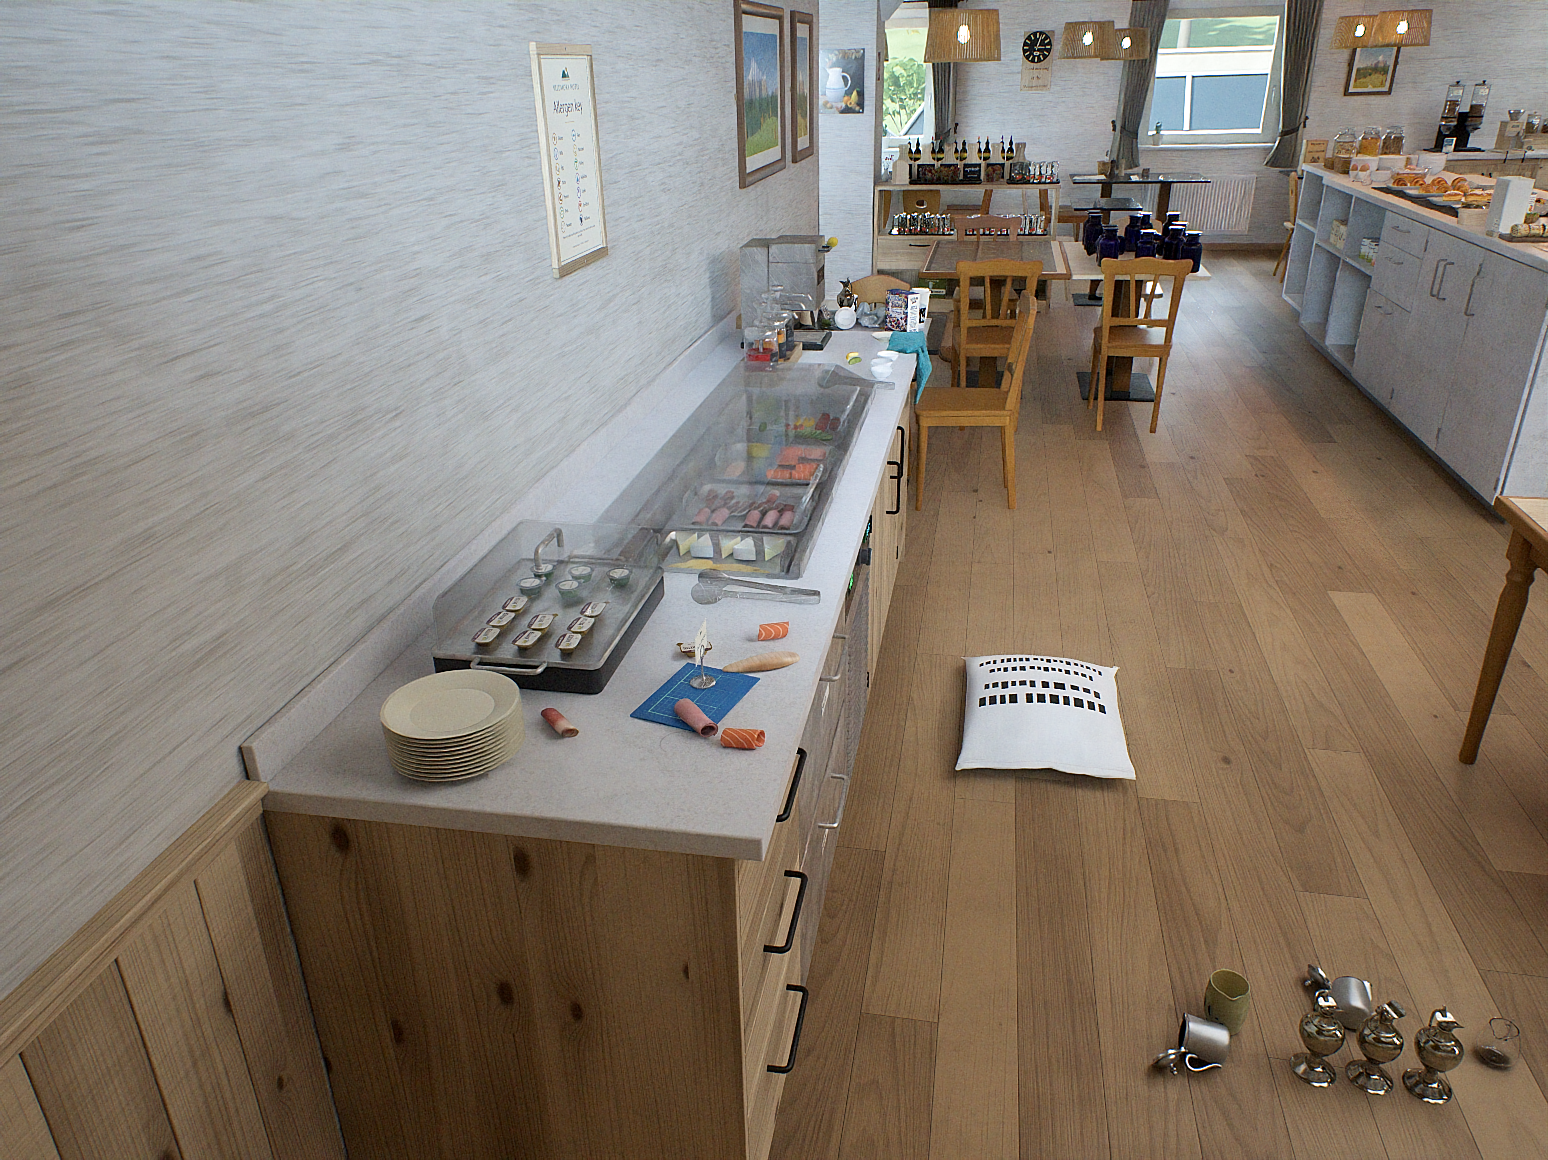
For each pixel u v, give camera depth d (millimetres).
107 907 1308
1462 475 4932
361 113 1724
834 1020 2329
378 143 1775
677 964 1560
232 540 1488
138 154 1291
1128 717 3376
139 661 1338
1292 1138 2066
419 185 1906
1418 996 2370
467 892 1576
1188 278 5872
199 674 1442
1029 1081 2184
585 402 2748
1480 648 3731
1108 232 6078
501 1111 1759
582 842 1487
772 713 1704
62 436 1209
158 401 1342
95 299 1242
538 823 1486
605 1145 1748
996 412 4743
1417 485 5131
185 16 1352
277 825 1588
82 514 1241
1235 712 3393
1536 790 3018
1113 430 5979
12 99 1128
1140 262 5564
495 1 2146
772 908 1793
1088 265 6228
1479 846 2810
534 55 2308
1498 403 4640
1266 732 3290
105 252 1252
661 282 3310
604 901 1536
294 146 1568
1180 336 7942
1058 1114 2116
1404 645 3758
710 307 3900
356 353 1748
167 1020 1405
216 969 1490
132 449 1307
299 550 1634
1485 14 10207
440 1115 1790
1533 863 2750
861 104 8359
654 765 1583
